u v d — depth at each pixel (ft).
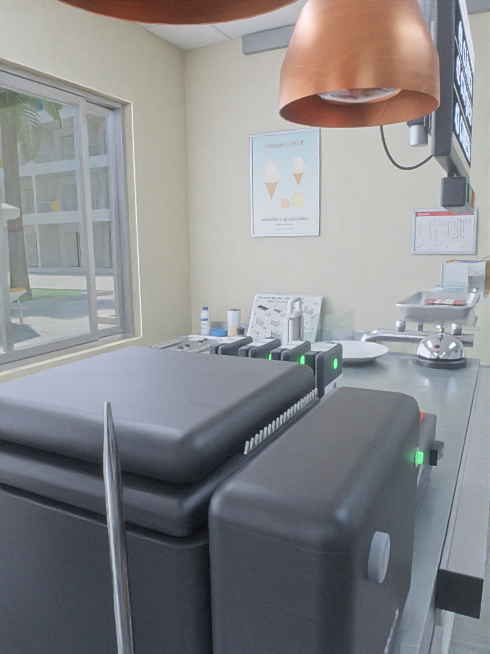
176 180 10.744
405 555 0.788
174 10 1.201
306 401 0.782
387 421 0.708
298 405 0.755
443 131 2.635
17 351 7.681
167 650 0.579
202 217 11.079
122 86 9.051
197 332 11.605
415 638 0.823
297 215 10.076
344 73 1.747
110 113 9.313
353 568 0.479
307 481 0.530
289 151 9.942
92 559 0.611
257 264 10.659
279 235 10.293
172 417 0.617
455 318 3.204
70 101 8.269
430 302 3.836
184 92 10.783
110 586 0.605
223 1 1.188
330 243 9.881
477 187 8.555
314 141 9.686
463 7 2.937
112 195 9.538
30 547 0.665
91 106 8.873
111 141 9.392
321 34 1.783
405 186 9.086
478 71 8.258
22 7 7.050
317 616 0.479
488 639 2.454
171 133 10.471
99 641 0.632
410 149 8.946
